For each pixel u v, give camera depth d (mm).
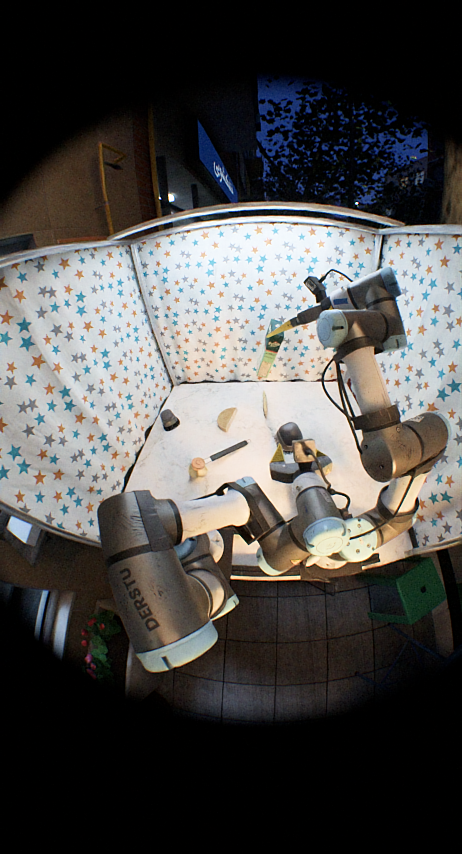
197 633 74
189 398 960
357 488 569
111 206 555
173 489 589
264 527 245
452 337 324
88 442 452
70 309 353
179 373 1034
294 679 355
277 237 562
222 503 243
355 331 242
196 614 91
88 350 445
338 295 326
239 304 758
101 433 501
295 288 706
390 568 807
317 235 549
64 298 321
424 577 482
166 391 962
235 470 651
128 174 535
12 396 207
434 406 401
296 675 376
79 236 462
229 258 617
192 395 978
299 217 482
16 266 153
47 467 291
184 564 256
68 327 350
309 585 822
